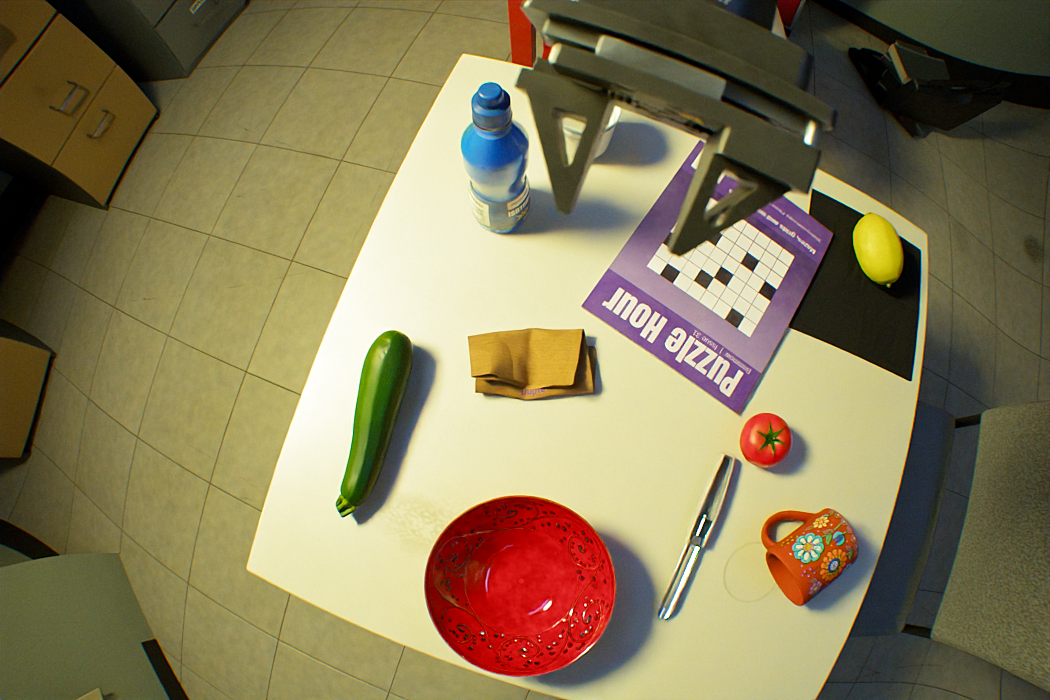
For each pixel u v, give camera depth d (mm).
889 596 844
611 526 635
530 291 685
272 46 1651
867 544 621
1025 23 1414
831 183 711
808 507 633
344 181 1526
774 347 662
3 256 1547
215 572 1333
